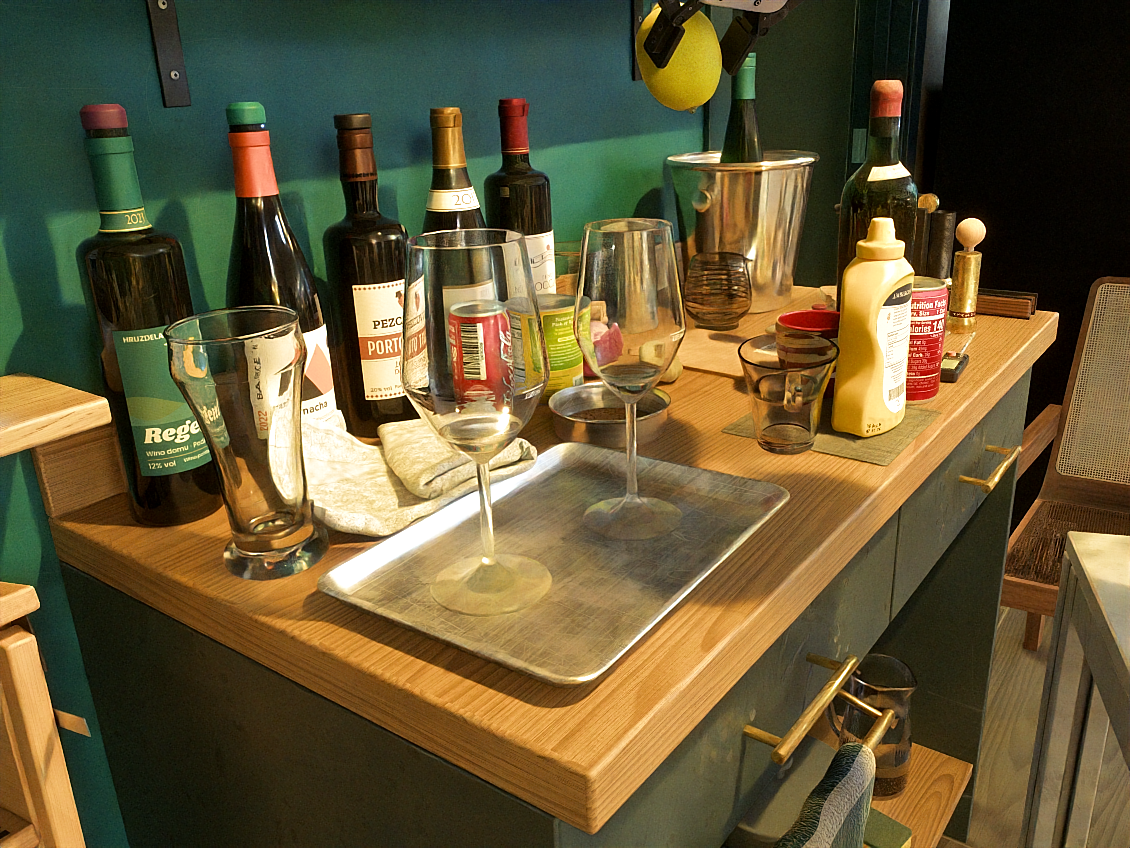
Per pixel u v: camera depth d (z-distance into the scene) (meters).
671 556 0.673
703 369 1.078
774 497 0.736
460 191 0.949
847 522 0.720
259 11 0.858
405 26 0.996
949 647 1.495
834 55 2.408
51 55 0.725
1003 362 1.074
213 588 0.659
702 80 0.834
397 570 0.669
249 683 0.655
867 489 0.770
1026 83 2.150
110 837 0.885
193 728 0.732
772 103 2.541
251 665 0.646
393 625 0.606
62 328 0.768
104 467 0.801
